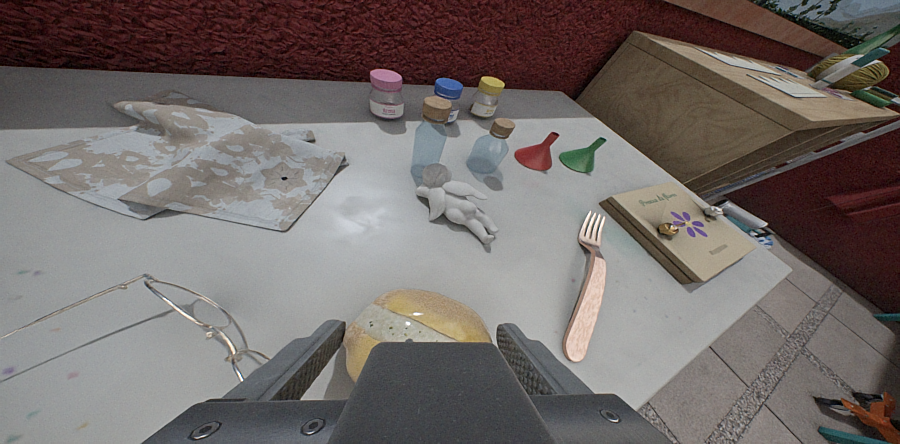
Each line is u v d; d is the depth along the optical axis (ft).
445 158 0.967
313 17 0.928
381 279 0.613
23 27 0.720
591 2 1.253
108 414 0.382
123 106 0.658
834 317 4.476
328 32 0.989
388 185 0.810
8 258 0.468
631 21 1.451
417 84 1.355
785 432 2.959
